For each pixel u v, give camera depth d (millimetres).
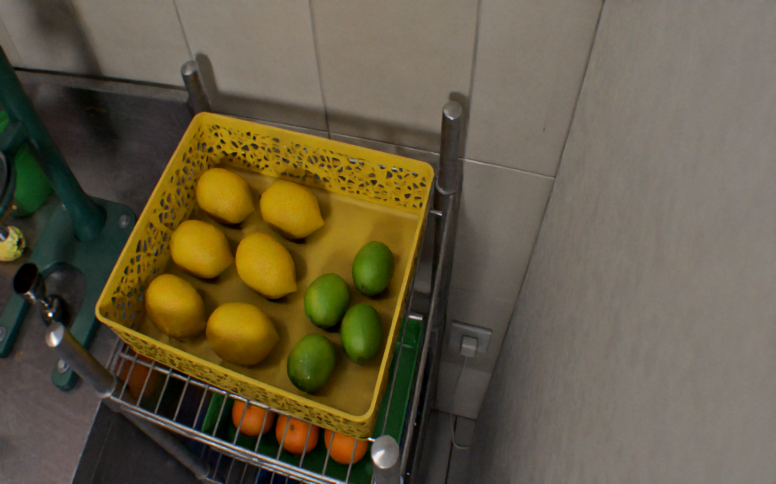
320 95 693
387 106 677
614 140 359
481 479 920
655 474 197
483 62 588
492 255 853
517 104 618
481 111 641
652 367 225
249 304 560
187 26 659
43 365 633
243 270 582
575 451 333
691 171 212
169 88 758
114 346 592
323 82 675
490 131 661
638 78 313
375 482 510
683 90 231
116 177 787
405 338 947
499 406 847
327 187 677
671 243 226
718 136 187
